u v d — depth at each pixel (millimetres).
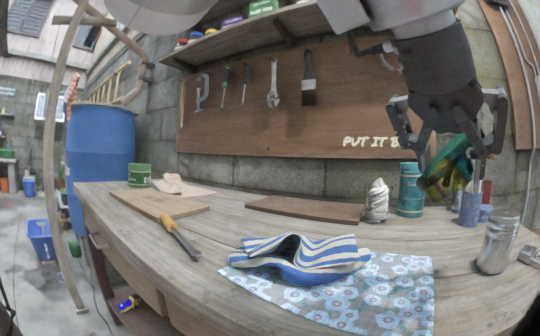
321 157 686
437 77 102
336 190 665
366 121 609
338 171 667
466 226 252
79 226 891
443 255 196
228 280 227
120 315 522
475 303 61
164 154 1214
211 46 881
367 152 601
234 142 892
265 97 824
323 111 692
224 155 943
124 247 283
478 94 89
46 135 599
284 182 774
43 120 2501
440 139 476
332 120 673
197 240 351
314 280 204
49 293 509
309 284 203
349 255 230
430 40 91
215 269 253
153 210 462
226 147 914
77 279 808
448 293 109
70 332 339
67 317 429
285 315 158
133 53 1710
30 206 1552
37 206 1665
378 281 190
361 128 617
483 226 216
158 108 1296
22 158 2051
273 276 237
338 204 588
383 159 586
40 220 1020
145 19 108
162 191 725
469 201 261
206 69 1060
